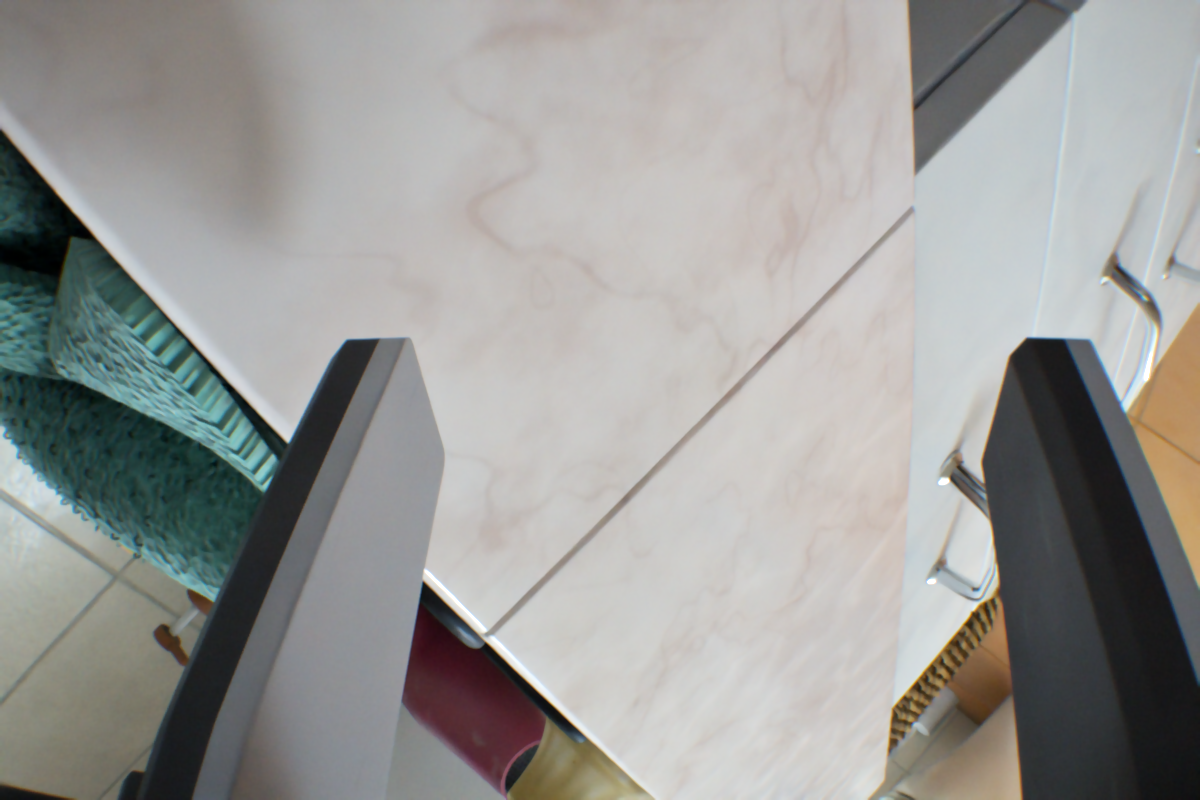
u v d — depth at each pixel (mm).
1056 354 92
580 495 182
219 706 69
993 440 102
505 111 118
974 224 324
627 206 145
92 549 744
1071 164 365
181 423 141
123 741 890
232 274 104
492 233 129
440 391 140
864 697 479
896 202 203
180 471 186
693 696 291
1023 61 285
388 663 98
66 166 83
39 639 750
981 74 286
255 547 82
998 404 100
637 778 301
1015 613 93
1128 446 81
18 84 75
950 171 288
